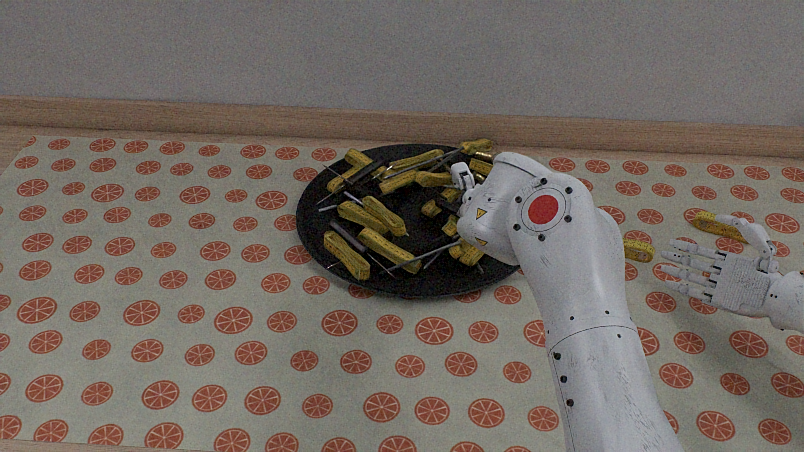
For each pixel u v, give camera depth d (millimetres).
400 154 1437
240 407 993
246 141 1486
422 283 1172
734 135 1437
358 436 960
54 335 1088
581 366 635
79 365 1045
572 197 698
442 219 1294
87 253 1225
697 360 1063
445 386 1023
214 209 1317
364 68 1421
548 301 682
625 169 1422
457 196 1337
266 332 1096
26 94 1500
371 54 1403
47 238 1253
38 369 1039
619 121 1440
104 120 1502
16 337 1084
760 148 1451
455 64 1405
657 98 1422
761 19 1319
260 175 1396
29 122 1516
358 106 1471
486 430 969
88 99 1485
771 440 962
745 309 1037
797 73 1375
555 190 711
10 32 1421
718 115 1436
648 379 634
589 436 604
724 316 1129
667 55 1369
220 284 1172
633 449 584
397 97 1454
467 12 1343
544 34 1359
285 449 945
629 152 1468
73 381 1024
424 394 1012
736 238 1262
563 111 1451
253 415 984
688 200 1350
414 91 1444
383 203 1300
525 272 708
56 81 1478
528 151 1468
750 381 1035
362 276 1144
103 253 1225
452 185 1338
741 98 1412
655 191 1370
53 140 1480
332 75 1434
